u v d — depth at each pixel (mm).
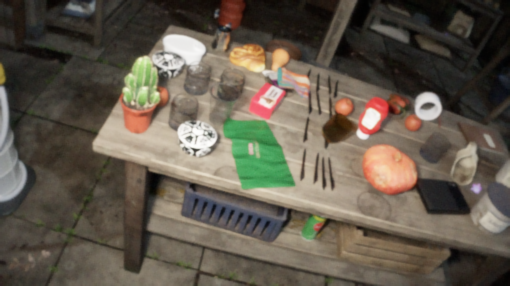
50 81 2305
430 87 3620
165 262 1747
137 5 3207
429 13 4307
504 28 4439
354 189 1234
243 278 1791
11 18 2252
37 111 2132
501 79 3059
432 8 4350
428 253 1629
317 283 1872
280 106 1426
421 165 1415
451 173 1397
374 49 3835
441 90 3650
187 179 1239
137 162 1115
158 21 3139
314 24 3842
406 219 1204
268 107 1323
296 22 3772
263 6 3836
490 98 3032
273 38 3424
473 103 3681
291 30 3620
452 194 1304
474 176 1466
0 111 1408
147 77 1053
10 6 2192
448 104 3429
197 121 1154
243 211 1559
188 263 1761
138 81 1059
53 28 2726
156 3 3349
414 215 1225
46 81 2303
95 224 1769
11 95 2159
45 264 1561
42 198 1774
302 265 1637
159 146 1143
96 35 2598
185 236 1586
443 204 1250
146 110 1085
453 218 1265
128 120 1112
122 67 2615
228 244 1615
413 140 1511
